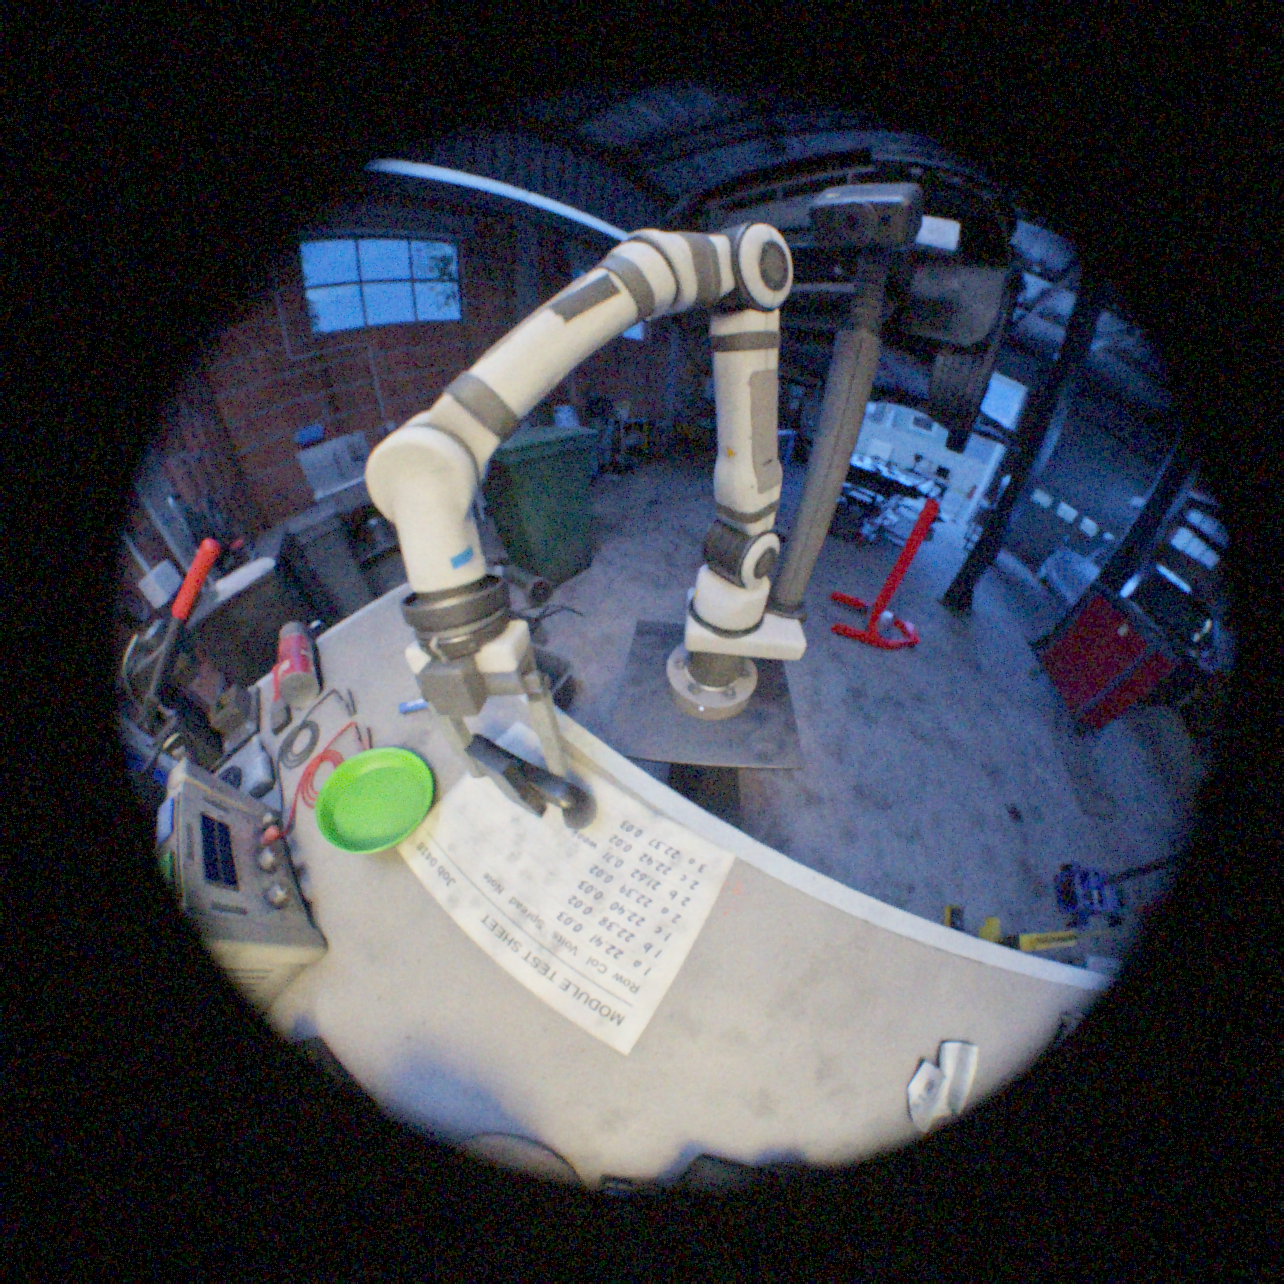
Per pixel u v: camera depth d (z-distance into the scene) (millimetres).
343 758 256
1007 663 1783
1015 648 1951
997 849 808
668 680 533
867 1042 105
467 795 264
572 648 1634
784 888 224
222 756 175
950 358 707
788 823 1017
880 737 1307
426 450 103
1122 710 859
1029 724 1321
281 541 632
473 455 131
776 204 523
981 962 130
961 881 749
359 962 112
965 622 2166
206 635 320
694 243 103
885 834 954
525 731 332
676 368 4820
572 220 1762
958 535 4507
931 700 1486
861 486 2800
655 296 119
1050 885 598
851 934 184
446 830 232
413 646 159
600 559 2369
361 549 2102
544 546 1750
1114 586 1122
